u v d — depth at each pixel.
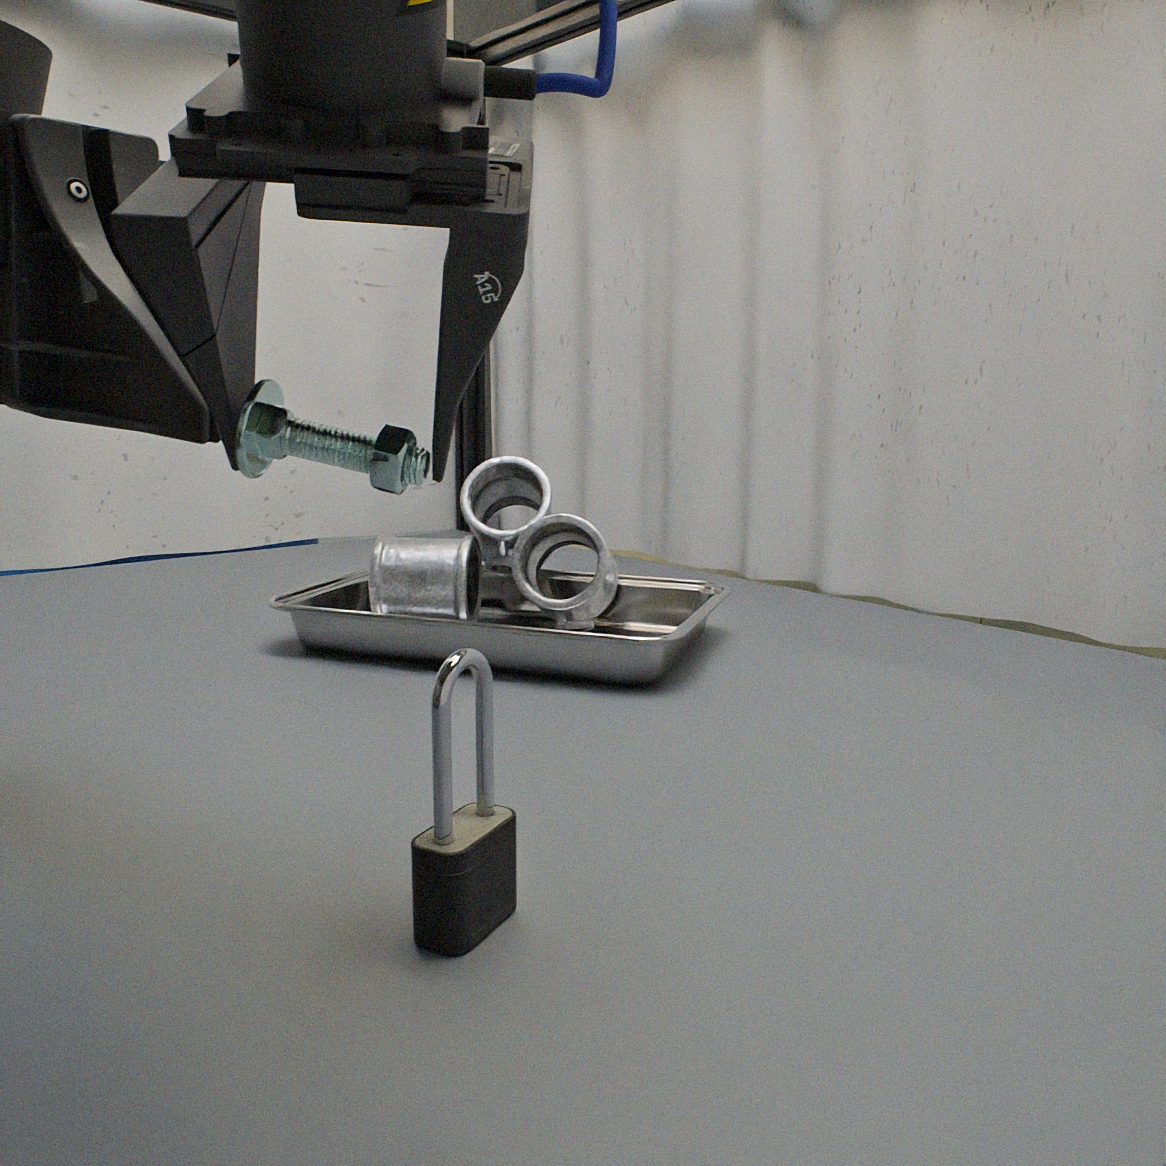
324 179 0.253
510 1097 0.270
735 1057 0.287
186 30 1.054
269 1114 0.261
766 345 0.984
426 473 0.303
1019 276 0.806
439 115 0.266
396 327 1.276
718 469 1.065
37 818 0.439
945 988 0.321
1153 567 0.754
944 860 0.411
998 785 0.491
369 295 1.246
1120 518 0.758
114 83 1.024
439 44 0.271
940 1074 0.279
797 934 0.354
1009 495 0.837
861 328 0.911
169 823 0.437
